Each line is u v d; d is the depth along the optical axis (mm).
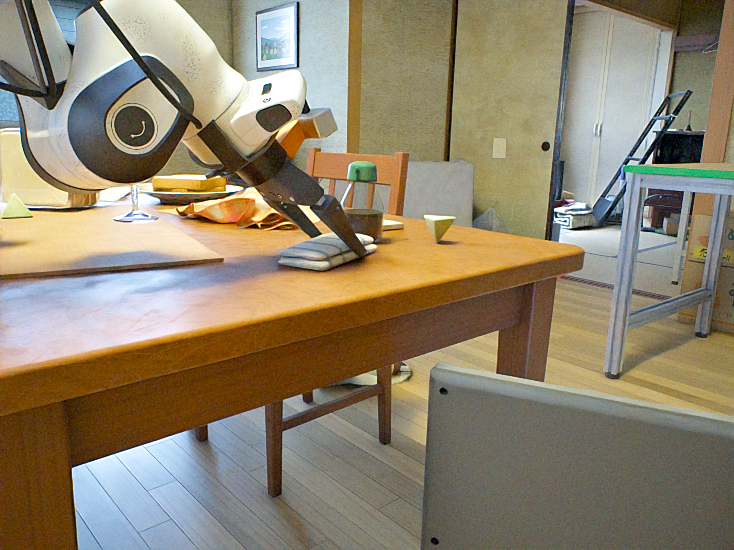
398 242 808
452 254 736
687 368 2286
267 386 545
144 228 838
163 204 1151
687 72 6354
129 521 1309
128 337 413
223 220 923
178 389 485
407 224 975
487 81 3939
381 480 1490
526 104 3747
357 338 610
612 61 6906
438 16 3970
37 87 492
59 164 523
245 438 1676
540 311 808
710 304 2609
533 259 719
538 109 3689
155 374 415
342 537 1276
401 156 1489
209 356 441
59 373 372
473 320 738
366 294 542
